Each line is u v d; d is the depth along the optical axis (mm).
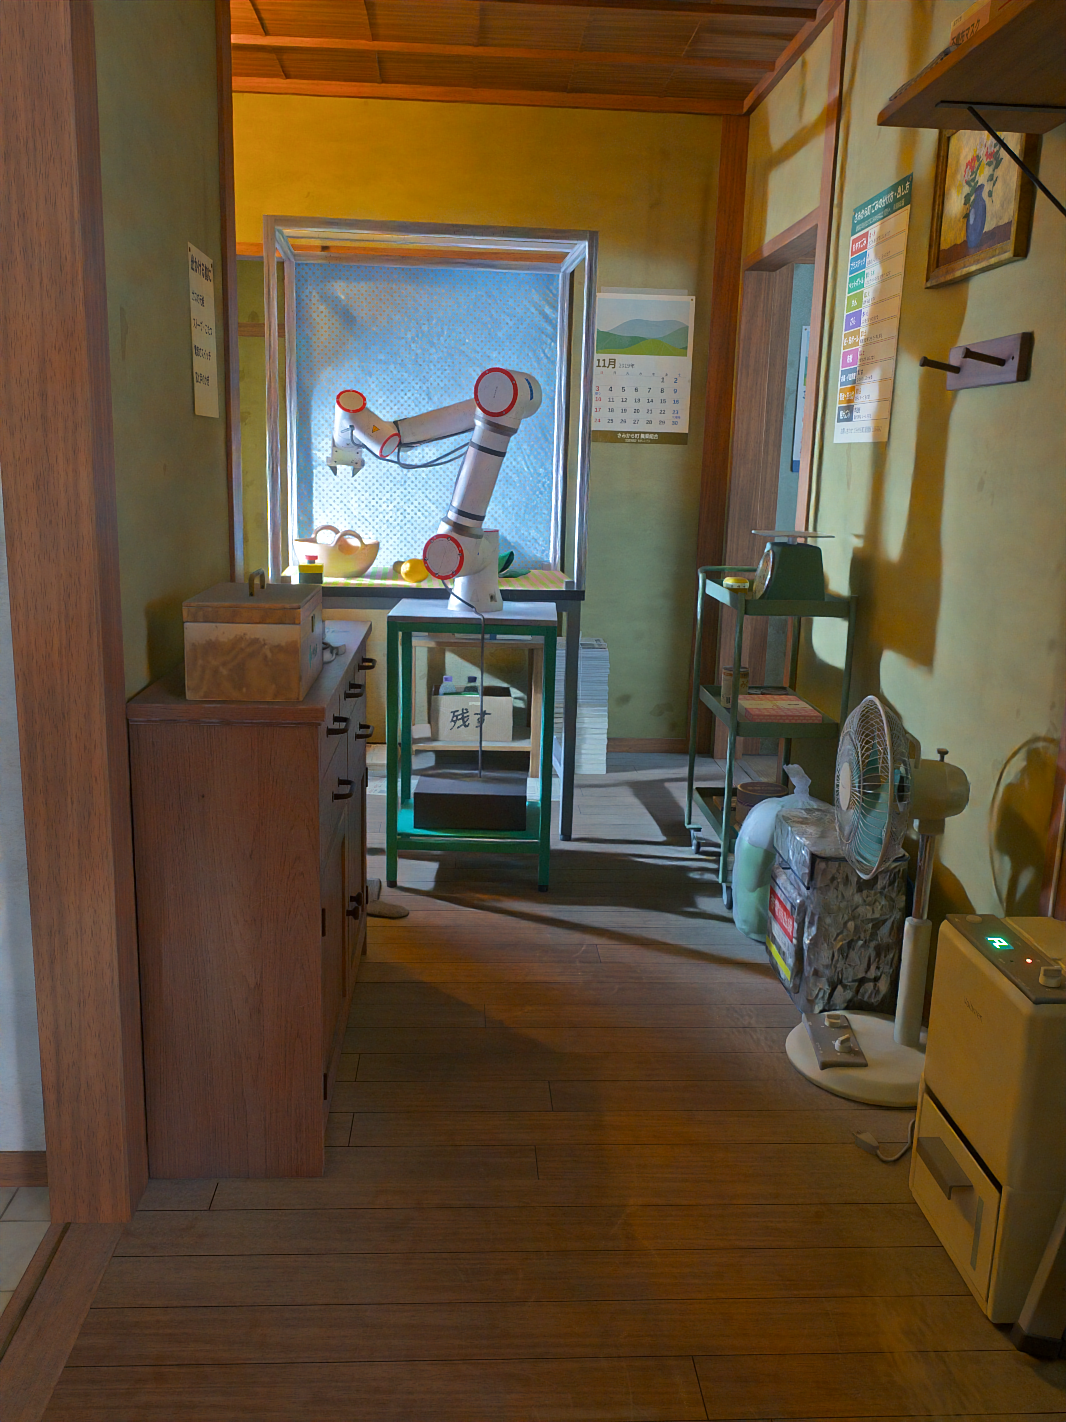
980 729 2270
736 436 4351
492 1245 1740
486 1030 2389
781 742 3622
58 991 1679
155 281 1867
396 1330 1566
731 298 4330
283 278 7699
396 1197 1845
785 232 3689
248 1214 1794
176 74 1980
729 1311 1618
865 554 2931
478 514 2945
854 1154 1996
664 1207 1840
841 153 3168
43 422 1512
